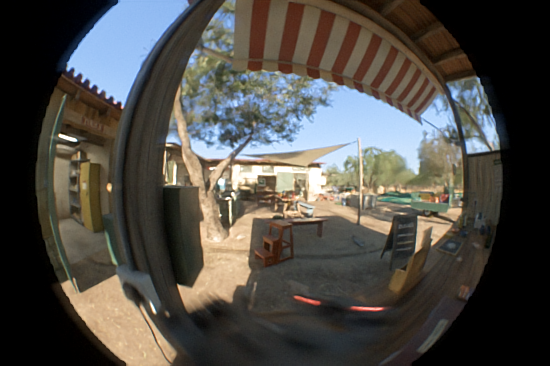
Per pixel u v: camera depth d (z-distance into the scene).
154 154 0.220
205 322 0.059
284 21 0.609
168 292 0.203
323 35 0.685
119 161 0.155
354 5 0.342
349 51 0.769
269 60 0.934
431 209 2.996
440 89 0.603
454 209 2.826
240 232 3.620
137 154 0.173
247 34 0.708
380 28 0.432
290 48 0.833
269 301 1.227
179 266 0.260
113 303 0.408
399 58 0.634
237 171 10.388
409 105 1.110
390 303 0.222
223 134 3.892
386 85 0.982
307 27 0.641
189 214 0.314
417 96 0.929
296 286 0.113
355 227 3.761
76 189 1.350
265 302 1.209
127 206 0.168
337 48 0.771
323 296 1.239
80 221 1.287
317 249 2.589
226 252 2.421
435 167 6.858
